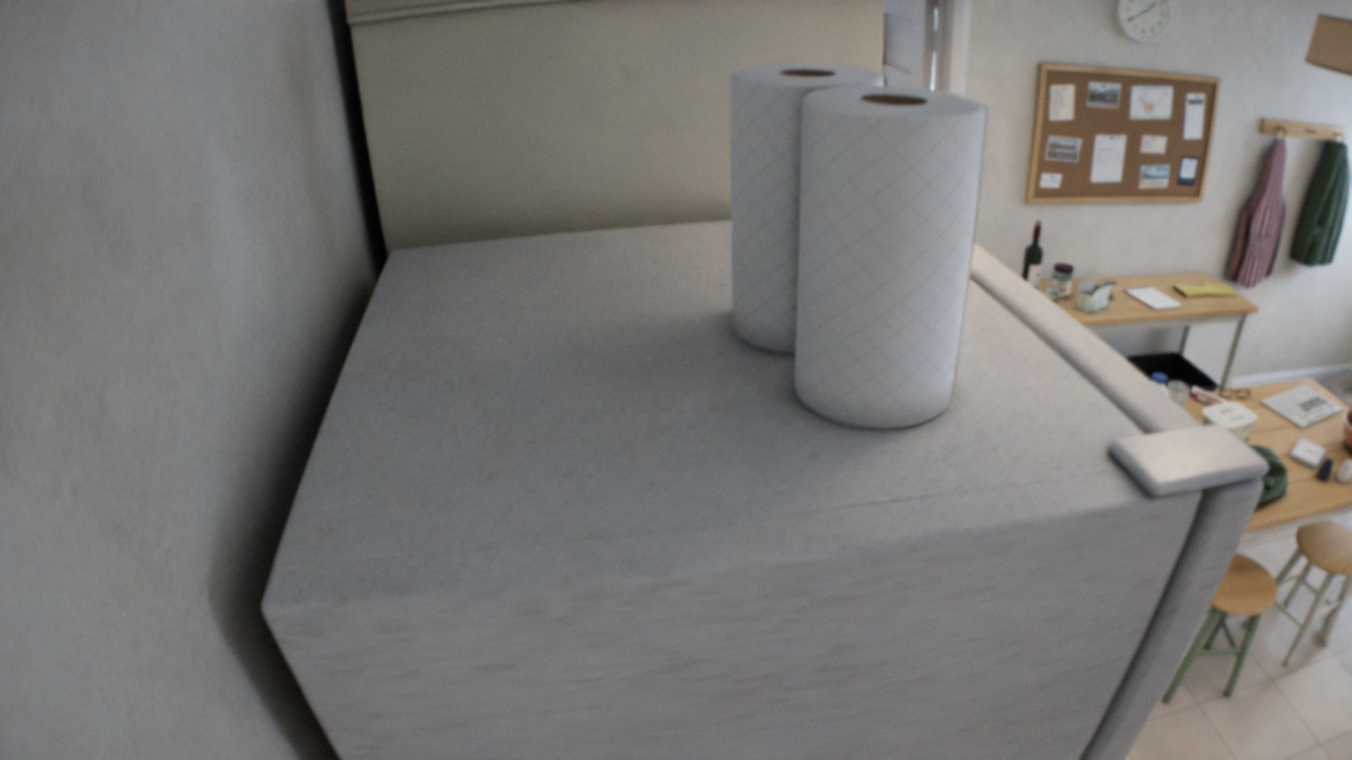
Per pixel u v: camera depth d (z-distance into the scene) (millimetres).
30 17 281
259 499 558
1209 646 2545
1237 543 539
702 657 504
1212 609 2215
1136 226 3365
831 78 587
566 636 478
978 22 2820
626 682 507
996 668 560
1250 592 2192
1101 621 553
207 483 474
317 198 777
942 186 490
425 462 562
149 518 393
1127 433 563
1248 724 2248
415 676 481
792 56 931
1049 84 2967
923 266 516
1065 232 3335
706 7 888
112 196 376
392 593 450
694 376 655
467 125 922
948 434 572
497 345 713
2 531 262
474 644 472
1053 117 3042
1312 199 3329
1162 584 544
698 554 474
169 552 409
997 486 519
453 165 944
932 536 481
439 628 462
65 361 326
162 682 371
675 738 546
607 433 588
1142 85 3006
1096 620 552
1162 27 2862
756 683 525
